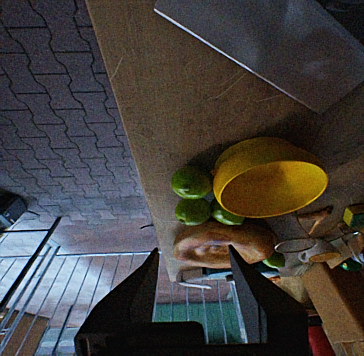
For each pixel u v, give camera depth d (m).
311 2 0.138
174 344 0.086
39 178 1.444
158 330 0.093
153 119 0.215
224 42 0.157
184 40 0.162
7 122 1.101
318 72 0.176
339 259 0.500
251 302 0.116
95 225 1.975
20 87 0.964
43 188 1.528
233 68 0.179
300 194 0.261
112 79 0.183
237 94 0.197
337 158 0.268
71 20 0.781
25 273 1.410
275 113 0.214
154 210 0.348
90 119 1.103
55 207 1.721
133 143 0.238
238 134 0.233
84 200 1.660
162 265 2.918
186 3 0.139
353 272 0.543
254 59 0.167
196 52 0.169
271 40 0.157
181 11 0.142
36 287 1.924
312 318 0.652
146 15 0.149
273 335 0.097
